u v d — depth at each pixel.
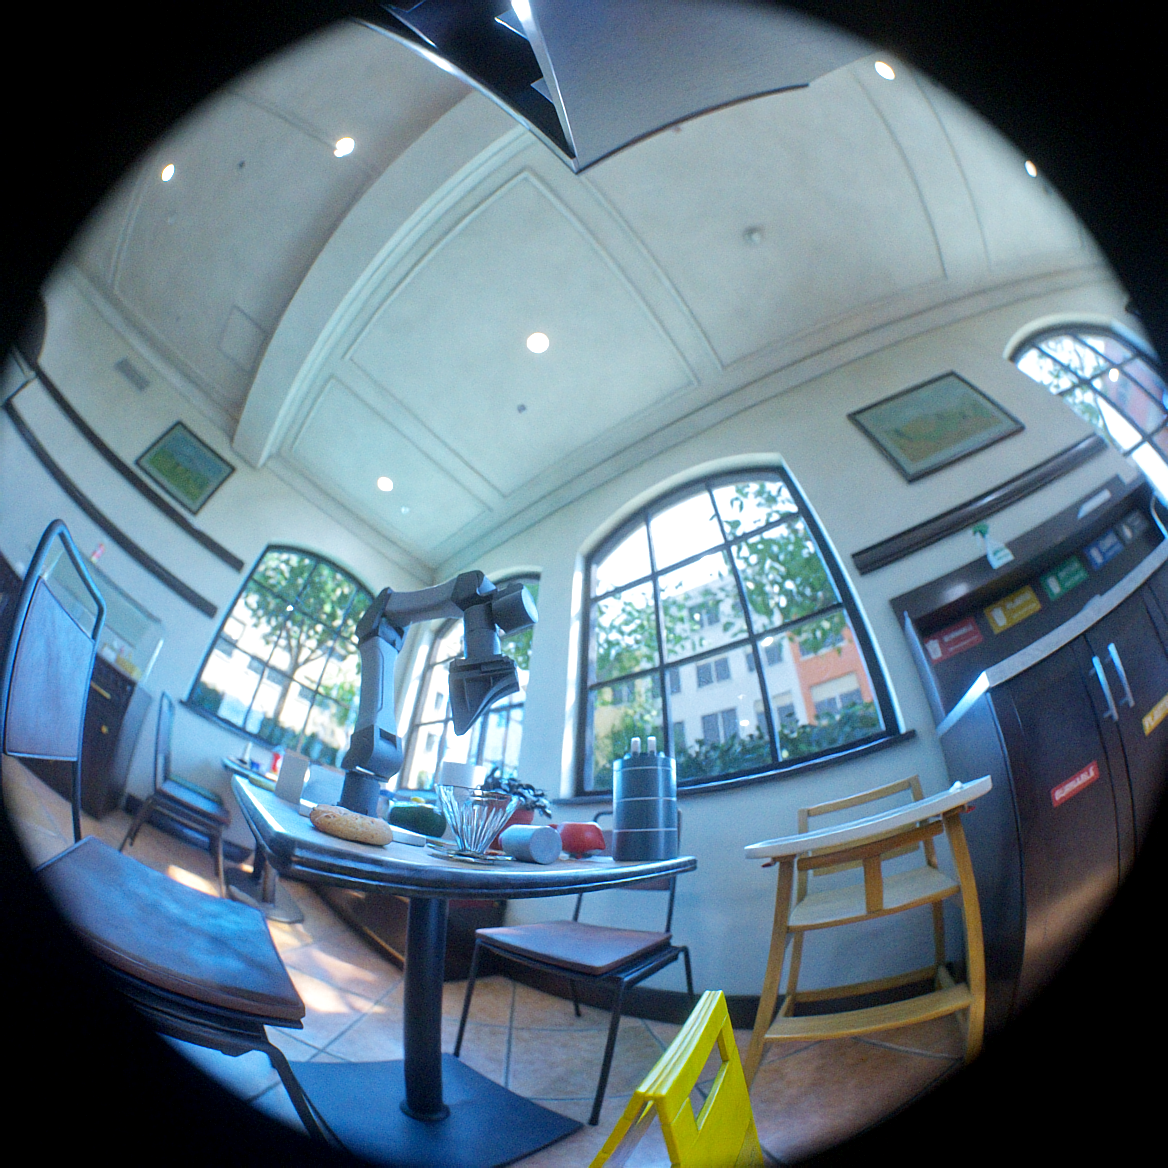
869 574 1.160
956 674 0.750
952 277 1.035
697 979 0.710
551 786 1.565
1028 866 0.162
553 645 2.100
